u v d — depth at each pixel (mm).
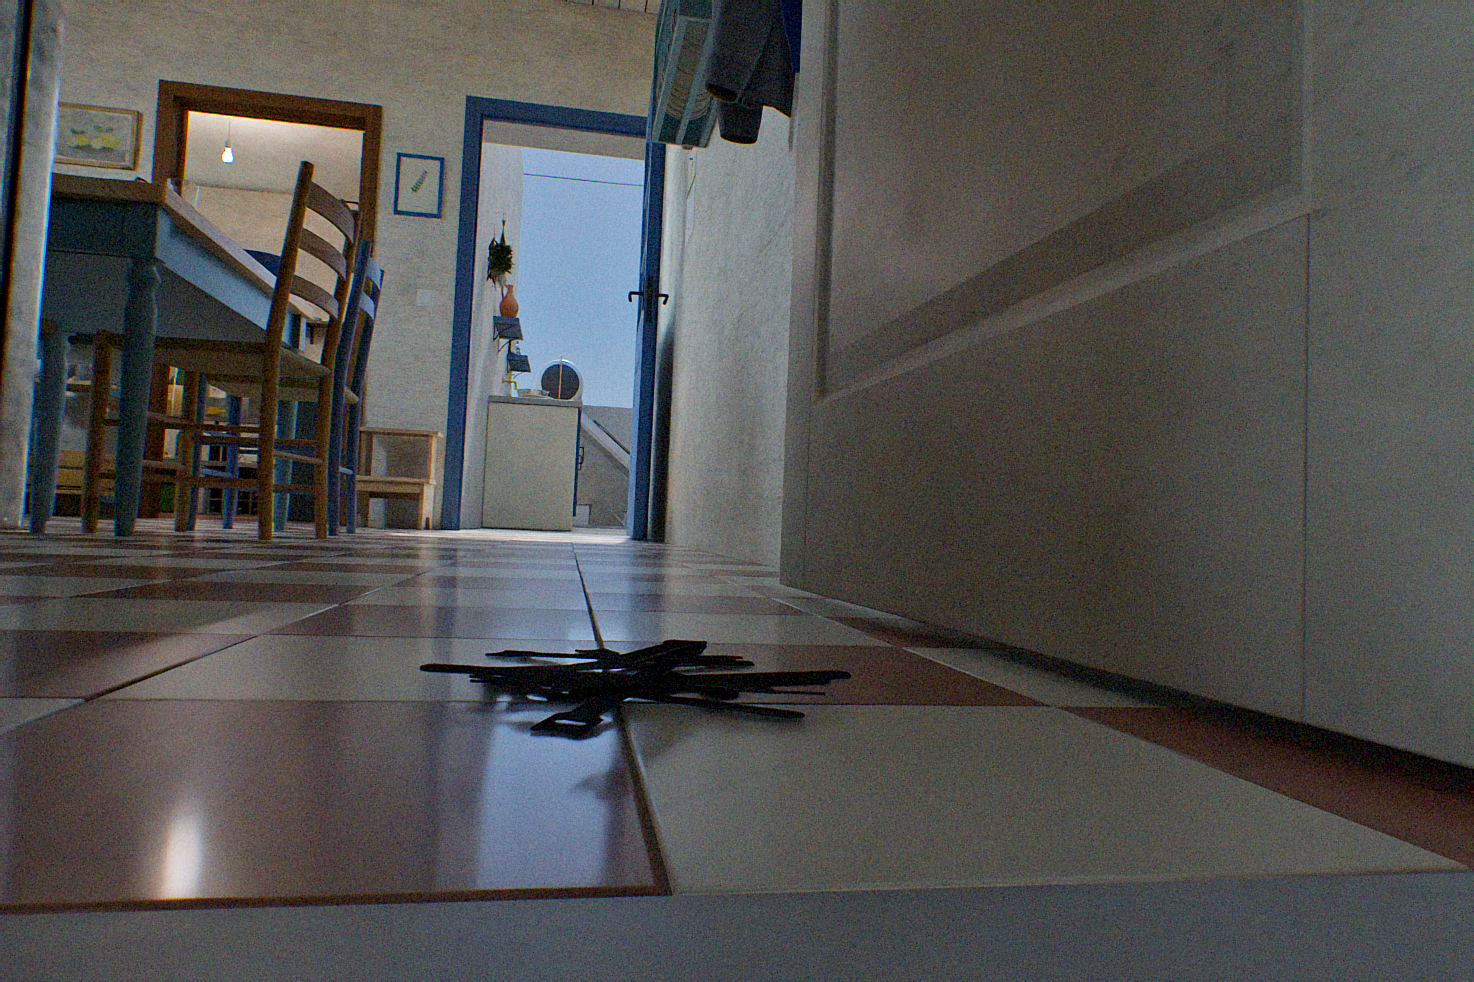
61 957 153
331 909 176
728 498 2365
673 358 3834
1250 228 394
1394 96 328
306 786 254
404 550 1862
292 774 265
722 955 164
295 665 450
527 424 6165
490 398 6118
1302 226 365
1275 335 376
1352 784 306
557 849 214
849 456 876
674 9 2563
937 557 676
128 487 1972
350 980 150
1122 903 196
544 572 1309
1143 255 478
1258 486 380
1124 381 471
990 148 636
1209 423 410
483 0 4595
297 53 4425
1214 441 406
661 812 245
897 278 791
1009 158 609
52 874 188
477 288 5100
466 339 4500
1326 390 350
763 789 271
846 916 183
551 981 152
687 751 312
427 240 4498
